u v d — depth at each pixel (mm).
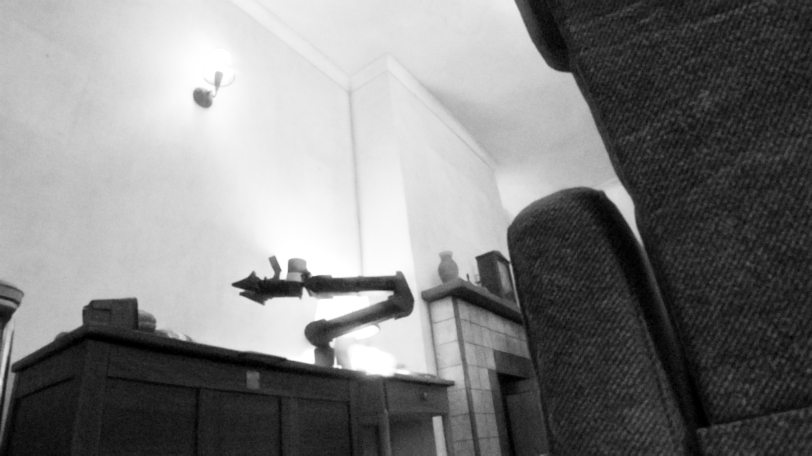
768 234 378
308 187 2245
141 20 1707
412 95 2966
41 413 787
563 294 485
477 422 1891
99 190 1352
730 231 397
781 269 368
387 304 1324
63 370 758
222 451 863
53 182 1237
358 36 2603
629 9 482
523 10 603
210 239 1654
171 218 1543
